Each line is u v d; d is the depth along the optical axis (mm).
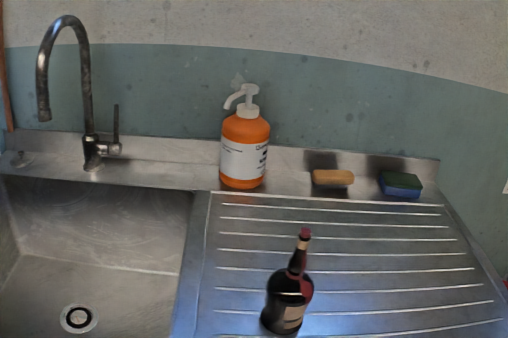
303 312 466
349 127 835
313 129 836
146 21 704
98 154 769
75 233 808
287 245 647
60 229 802
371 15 707
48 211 778
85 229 802
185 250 603
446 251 659
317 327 492
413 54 748
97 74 755
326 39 734
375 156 858
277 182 819
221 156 768
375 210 767
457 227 732
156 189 757
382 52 747
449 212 775
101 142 763
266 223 697
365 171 878
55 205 771
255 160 747
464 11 691
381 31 724
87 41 645
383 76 774
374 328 493
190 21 710
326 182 798
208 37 728
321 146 858
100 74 756
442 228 726
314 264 609
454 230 722
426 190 853
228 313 503
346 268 606
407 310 523
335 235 683
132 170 802
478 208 969
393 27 718
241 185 769
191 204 768
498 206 970
